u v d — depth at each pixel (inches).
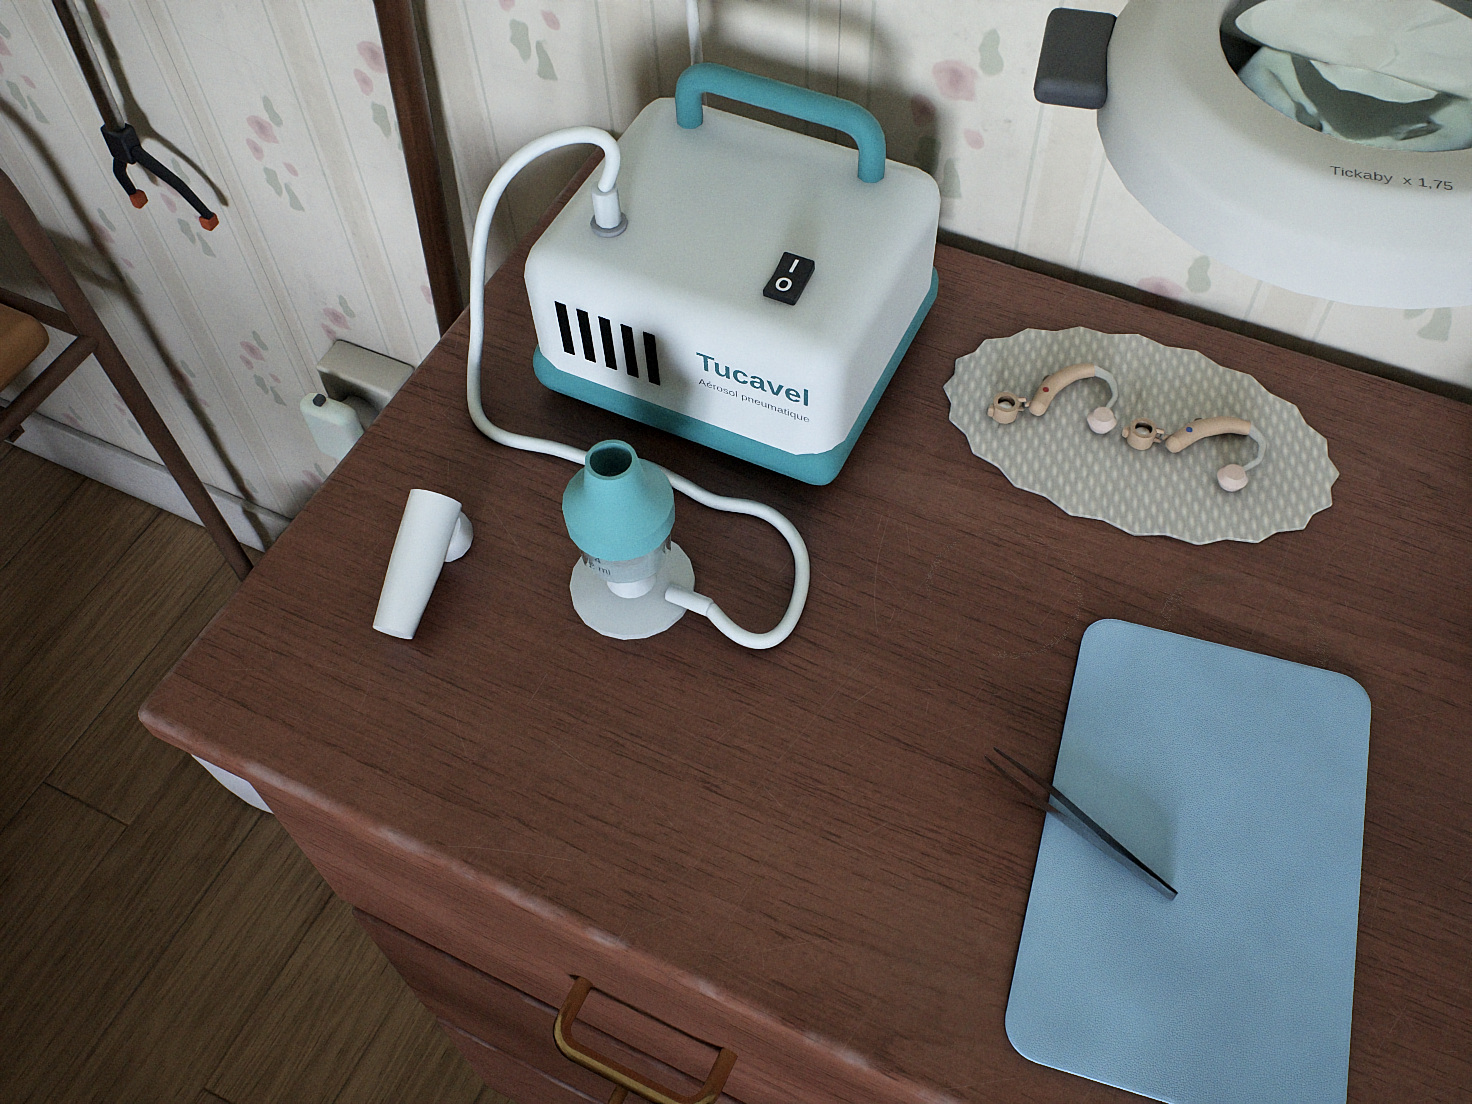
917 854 22.31
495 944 27.45
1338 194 15.04
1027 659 24.33
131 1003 53.47
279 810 26.76
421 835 22.72
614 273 24.74
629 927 21.73
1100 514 26.00
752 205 25.61
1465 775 22.85
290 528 26.41
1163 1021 20.58
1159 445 26.91
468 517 26.44
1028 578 25.31
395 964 35.14
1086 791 22.74
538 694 24.18
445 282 38.78
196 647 24.91
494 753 23.54
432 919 28.36
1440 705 23.61
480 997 33.22
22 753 59.83
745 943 21.54
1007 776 22.71
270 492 60.63
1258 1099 19.92
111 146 41.22
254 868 56.52
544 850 22.51
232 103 39.32
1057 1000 20.80
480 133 35.47
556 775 23.28
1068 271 30.21
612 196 24.57
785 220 25.35
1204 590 25.06
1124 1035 20.48
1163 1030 20.51
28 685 61.78
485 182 36.95
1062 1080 20.25
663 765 23.33
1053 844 22.22
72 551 65.97
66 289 46.96
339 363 46.36
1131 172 16.65
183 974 54.07
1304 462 26.58
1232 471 26.04
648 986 24.28
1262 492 26.20
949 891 21.94
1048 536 25.84
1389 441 26.93
